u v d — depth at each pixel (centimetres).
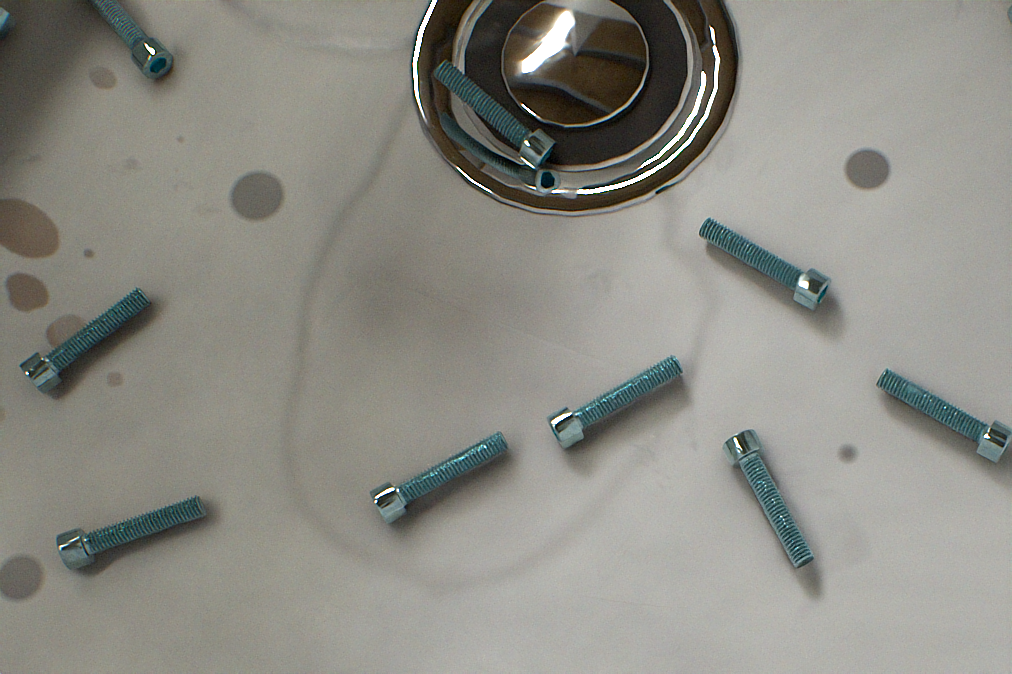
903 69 50.5
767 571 46.9
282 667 46.6
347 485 47.8
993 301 48.6
